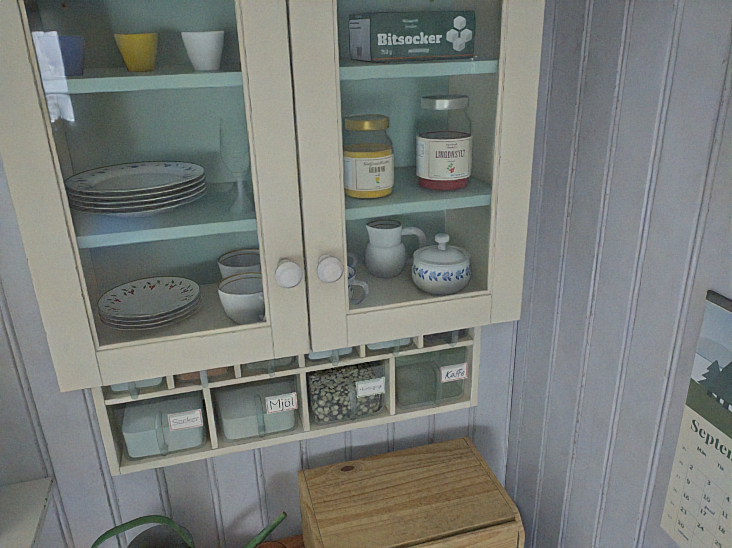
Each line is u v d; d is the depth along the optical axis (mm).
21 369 961
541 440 1160
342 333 800
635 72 790
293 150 696
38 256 662
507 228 811
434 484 1088
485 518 1010
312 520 1016
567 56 928
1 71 591
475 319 850
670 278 775
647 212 801
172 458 916
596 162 891
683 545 800
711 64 673
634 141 808
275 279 715
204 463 1116
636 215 822
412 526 998
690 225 731
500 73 734
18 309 927
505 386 1245
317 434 973
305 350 794
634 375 867
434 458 1153
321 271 721
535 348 1138
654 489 857
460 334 990
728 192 673
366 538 977
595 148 890
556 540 1150
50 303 684
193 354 754
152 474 1095
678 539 808
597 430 975
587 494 1027
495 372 1224
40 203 644
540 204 1059
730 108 657
